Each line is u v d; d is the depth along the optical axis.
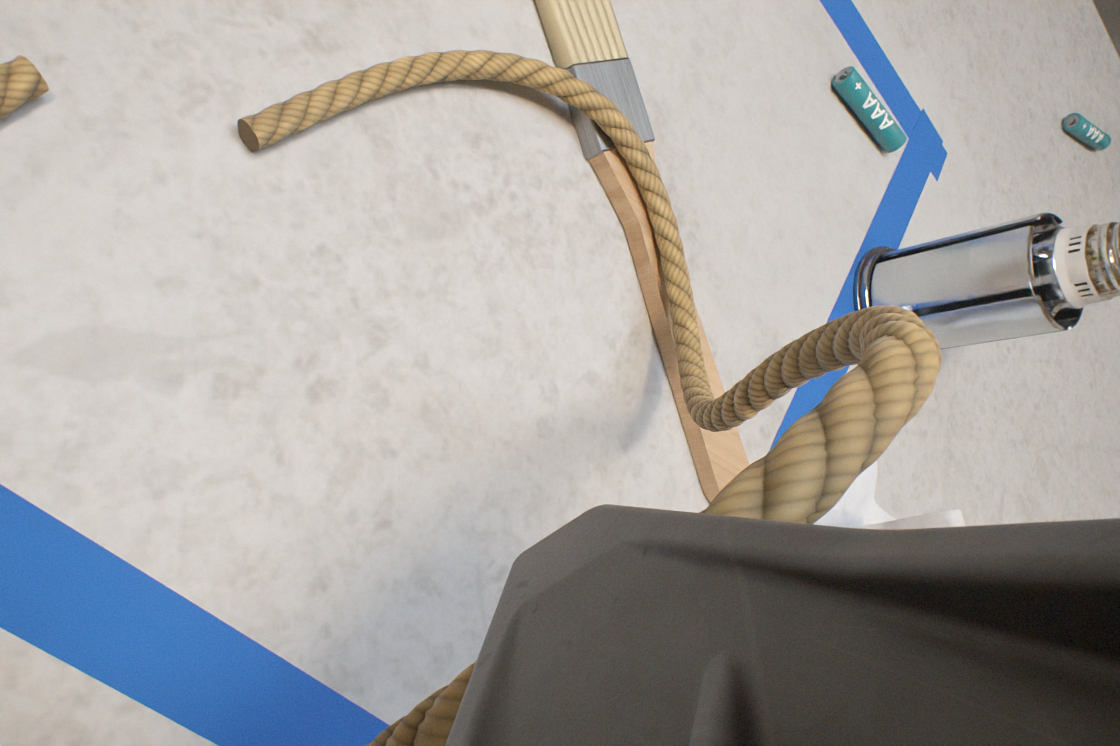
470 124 0.238
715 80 0.308
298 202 0.204
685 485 0.274
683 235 0.288
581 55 0.258
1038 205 0.469
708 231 0.296
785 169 0.329
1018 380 0.429
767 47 0.331
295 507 0.195
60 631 0.164
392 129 0.223
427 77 0.224
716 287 0.295
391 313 0.216
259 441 0.192
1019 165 0.460
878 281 0.342
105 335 0.175
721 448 0.276
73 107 0.177
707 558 0.059
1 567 0.160
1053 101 0.498
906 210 0.381
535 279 0.246
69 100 0.176
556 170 0.256
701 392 0.219
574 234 0.258
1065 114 0.507
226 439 0.187
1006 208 0.444
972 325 0.319
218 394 0.187
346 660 0.198
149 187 0.184
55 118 0.174
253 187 0.198
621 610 0.062
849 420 0.078
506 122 0.246
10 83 0.163
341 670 0.197
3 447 0.162
